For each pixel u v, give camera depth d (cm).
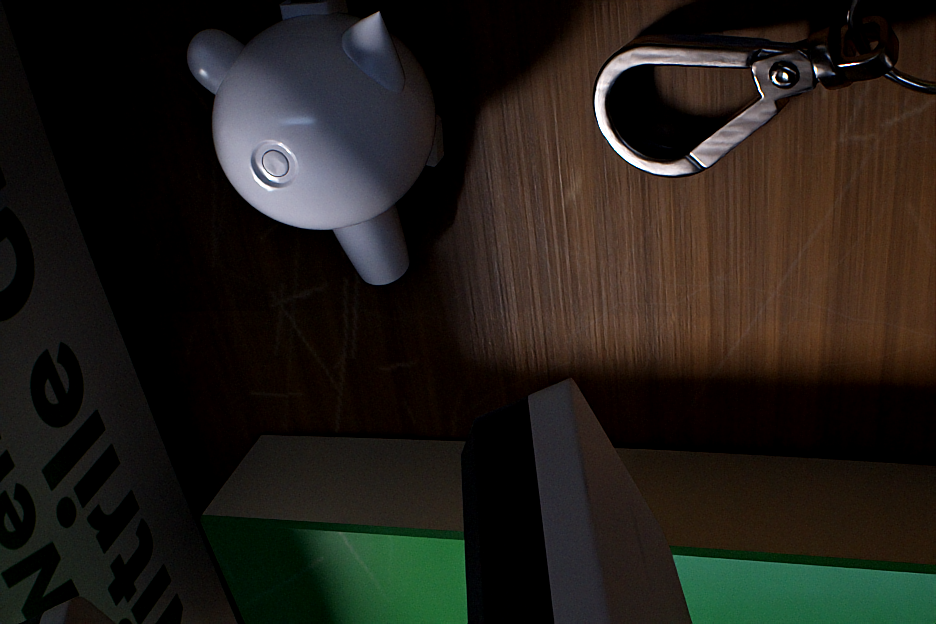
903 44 14.1
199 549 23.3
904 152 15.2
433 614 20.4
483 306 18.9
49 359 18.3
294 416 21.7
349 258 17.6
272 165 14.6
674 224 17.0
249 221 18.9
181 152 18.3
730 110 15.5
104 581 20.4
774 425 18.9
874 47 14.3
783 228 16.5
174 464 22.2
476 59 15.9
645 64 14.7
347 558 20.0
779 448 19.2
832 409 18.4
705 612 18.6
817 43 13.5
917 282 16.5
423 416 20.8
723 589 18.1
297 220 15.4
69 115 18.0
